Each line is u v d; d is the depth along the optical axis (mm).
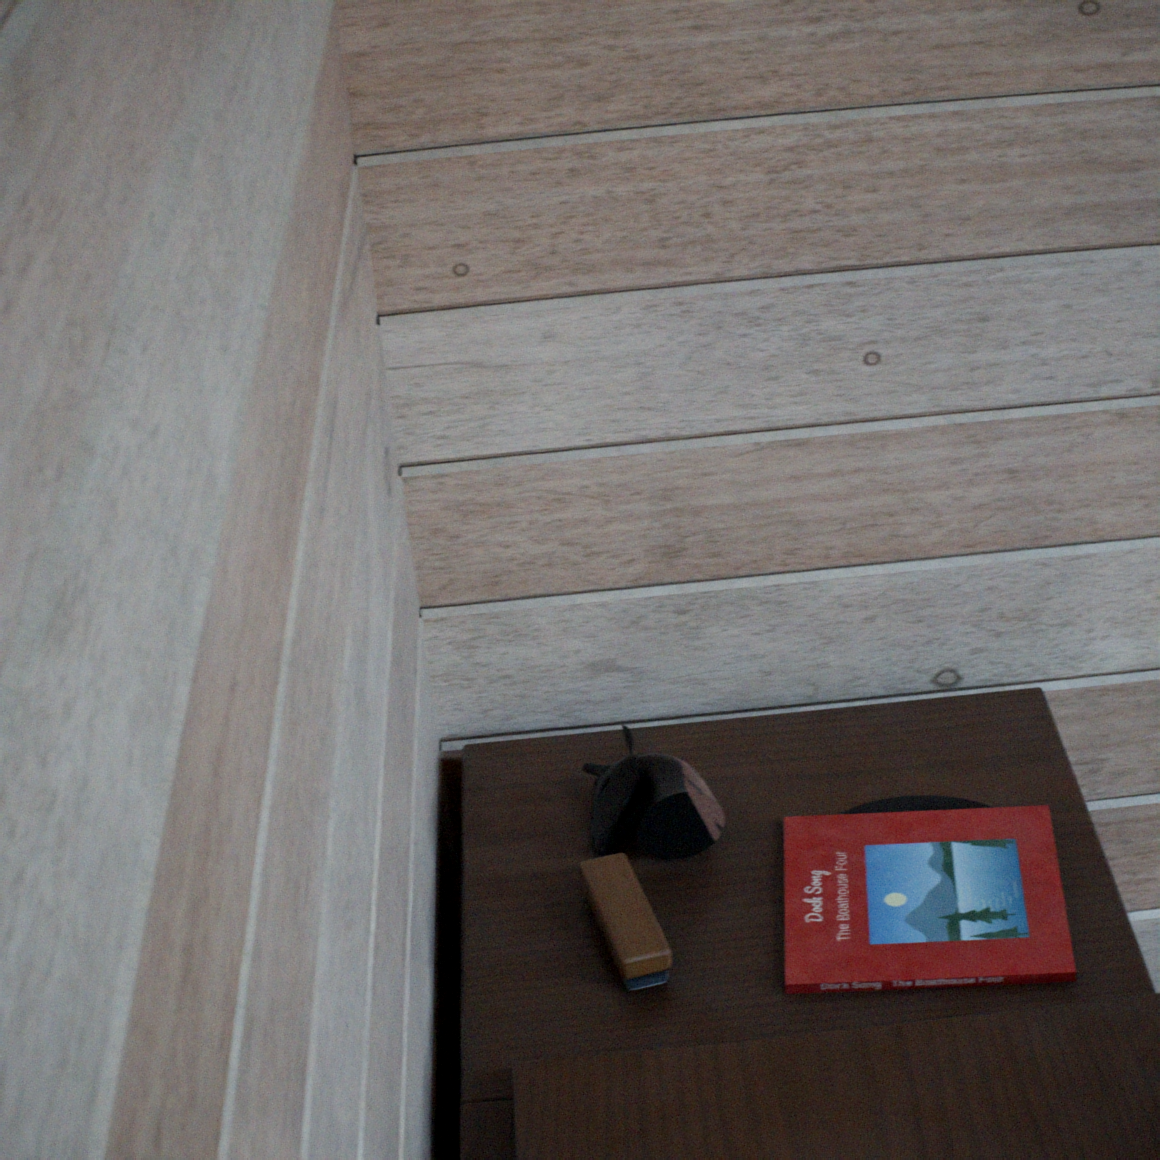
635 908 1527
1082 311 1659
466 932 1570
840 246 1630
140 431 736
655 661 1793
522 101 1570
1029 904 1524
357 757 1251
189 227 866
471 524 1729
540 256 1627
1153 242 1638
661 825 1603
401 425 1688
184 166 875
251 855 870
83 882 598
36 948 542
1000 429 1704
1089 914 1520
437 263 1627
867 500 1730
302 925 982
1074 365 1680
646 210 1612
